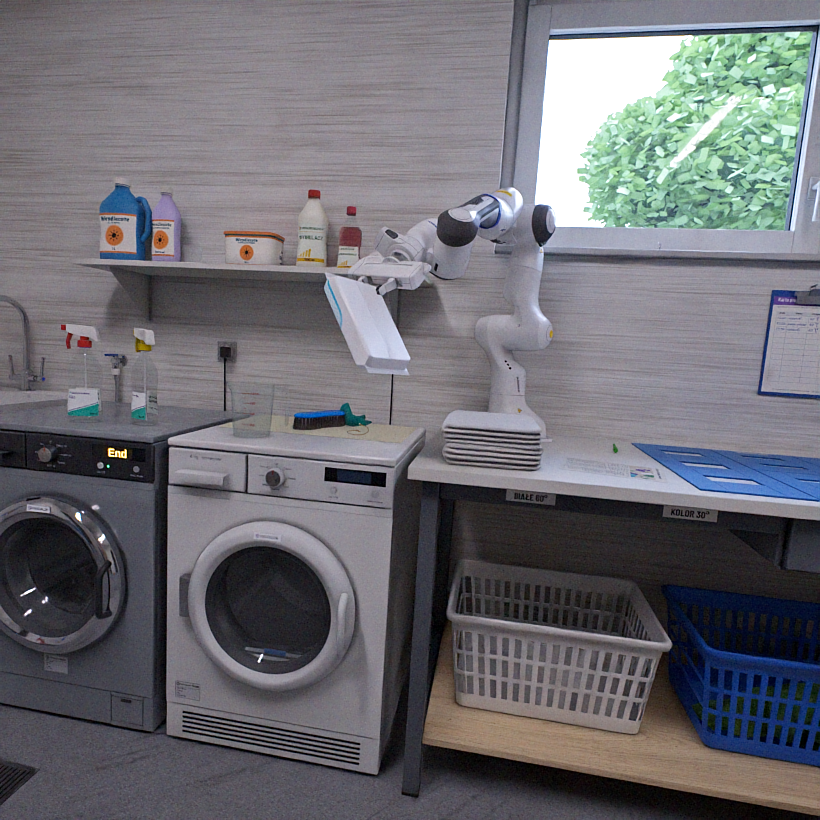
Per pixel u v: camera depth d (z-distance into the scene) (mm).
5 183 2084
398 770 1422
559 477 1191
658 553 1819
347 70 1819
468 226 1255
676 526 1800
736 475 1307
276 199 1910
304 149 1873
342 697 1373
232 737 1443
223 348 1980
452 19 1746
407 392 1905
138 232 1865
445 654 1697
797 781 1262
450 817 1289
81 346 1505
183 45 1906
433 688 1523
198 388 2041
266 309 1961
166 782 1341
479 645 1741
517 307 1617
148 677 1466
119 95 1967
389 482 1285
